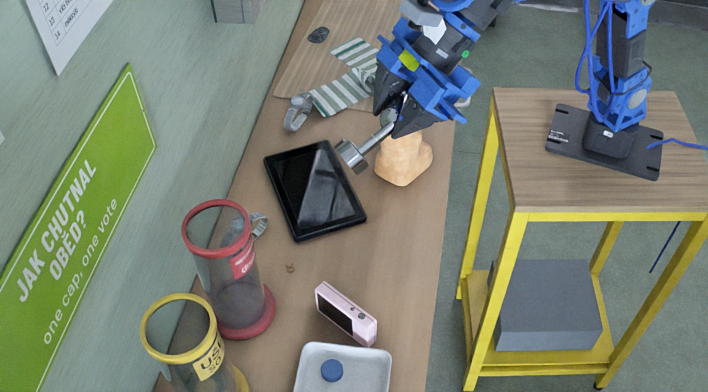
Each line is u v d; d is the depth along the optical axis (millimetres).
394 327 908
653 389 1628
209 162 987
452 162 2194
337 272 972
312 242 1010
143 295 806
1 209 508
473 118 2330
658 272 1867
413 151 1033
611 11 855
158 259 840
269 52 1232
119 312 744
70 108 593
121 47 673
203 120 940
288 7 1325
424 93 745
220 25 956
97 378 703
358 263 981
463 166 2180
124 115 691
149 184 788
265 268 982
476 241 1612
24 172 534
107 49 645
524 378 1677
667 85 2420
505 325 1508
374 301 937
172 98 823
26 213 544
